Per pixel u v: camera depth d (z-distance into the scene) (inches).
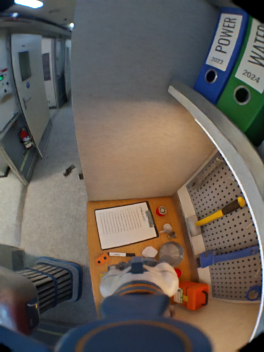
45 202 58.06
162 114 11.74
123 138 14.04
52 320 24.15
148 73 7.99
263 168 2.92
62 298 24.52
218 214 14.90
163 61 6.99
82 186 67.05
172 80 8.35
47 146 79.66
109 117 11.47
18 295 8.18
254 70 2.31
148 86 9.06
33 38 23.39
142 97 9.99
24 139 50.34
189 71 7.57
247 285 6.95
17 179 61.48
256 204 3.23
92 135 13.03
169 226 24.36
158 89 9.34
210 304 10.79
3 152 38.42
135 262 5.04
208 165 18.87
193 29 3.81
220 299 10.47
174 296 16.10
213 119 5.39
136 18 3.65
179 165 20.13
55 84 88.08
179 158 18.49
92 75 7.67
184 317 10.12
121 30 4.60
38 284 17.12
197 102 6.31
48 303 16.75
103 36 4.92
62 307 30.62
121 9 2.85
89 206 26.64
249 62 2.28
